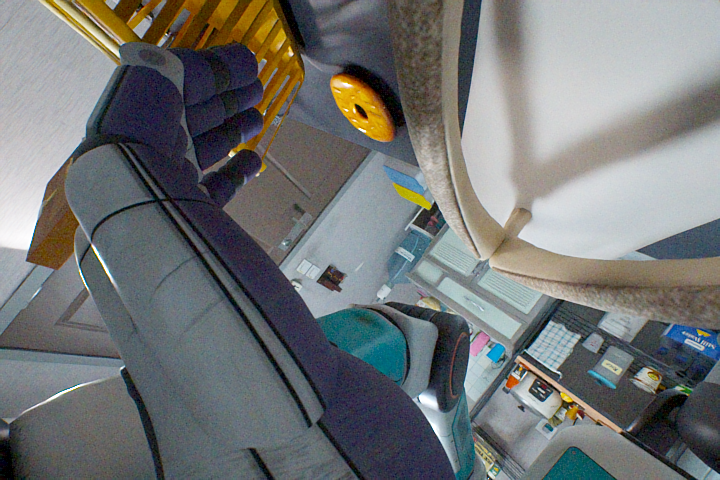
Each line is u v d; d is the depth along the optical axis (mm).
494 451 1697
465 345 286
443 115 50
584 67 60
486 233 99
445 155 59
